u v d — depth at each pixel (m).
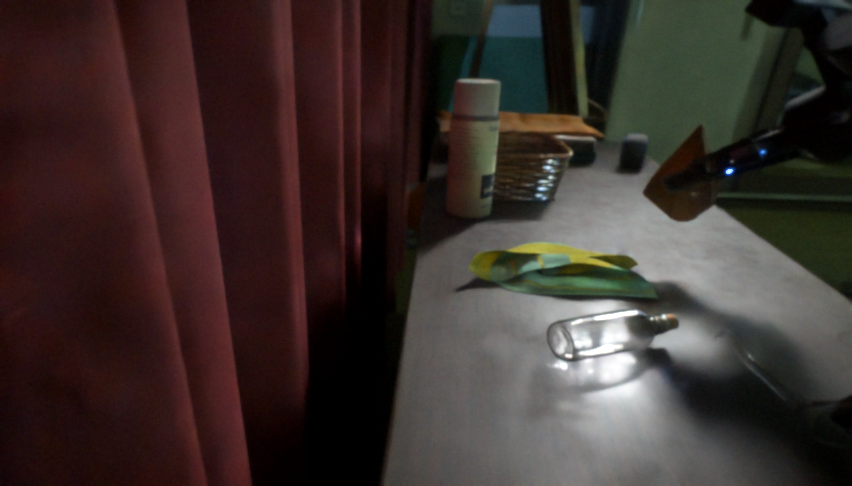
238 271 0.458
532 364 0.455
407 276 2.123
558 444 0.370
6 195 0.188
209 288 0.362
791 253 2.426
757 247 0.705
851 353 0.481
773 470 0.353
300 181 0.676
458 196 0.762
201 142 0.335
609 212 0.821
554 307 0.546
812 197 2.932
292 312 0.510
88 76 0.185
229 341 0.409
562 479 0.342
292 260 0.491
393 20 1.370
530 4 3.078
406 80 1.753
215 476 0.415
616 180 0.987
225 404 0.408
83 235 0.204
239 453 0.446
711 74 2.682
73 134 0.189
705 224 0.782
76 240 0.204
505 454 0.360
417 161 3.153
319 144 0.662
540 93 3.138
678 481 0.343
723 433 0.384
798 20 0.486
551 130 1.108
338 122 0.668
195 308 0.351
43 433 0.237
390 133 1.507
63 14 0.174
